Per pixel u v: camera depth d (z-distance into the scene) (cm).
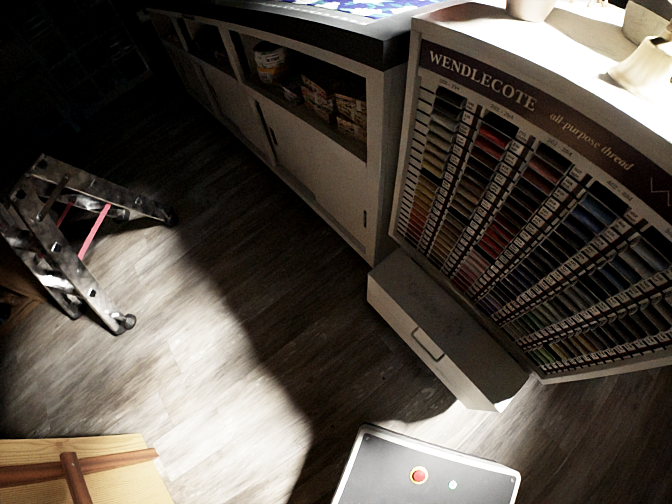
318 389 98.0
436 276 75.1
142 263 136.8
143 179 171.5
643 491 57.1
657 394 71.3
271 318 113.4
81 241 151.0
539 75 23.8
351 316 109.4
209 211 146.4
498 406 57.8
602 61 23.1
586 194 28.3
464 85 33.6
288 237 130.9
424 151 50.5
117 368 110.7
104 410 101.6
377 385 95.9
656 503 53.3
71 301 118.8
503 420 82.5
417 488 59.1
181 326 116.8
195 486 84.7
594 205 27.8
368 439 67.1
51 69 191.8
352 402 94.3
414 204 64.5
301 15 44.3
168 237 142.3
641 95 18.9
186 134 188.4
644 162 19.6
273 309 115.2
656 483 56.7
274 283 120.7
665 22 20.1
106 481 64.5
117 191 107.0
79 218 166.1
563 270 38.7
